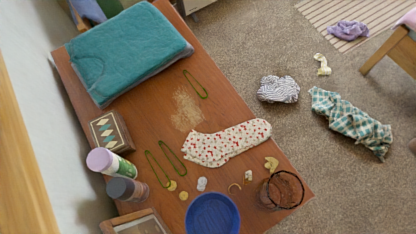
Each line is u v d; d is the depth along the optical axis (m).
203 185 0.615
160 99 0.720
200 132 0.675
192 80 0.740
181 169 0.637
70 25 1.615
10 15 0.729
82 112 0.714
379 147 1.473
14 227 0.122
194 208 0.572
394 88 1.697
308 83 1.741
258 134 0.659
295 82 1.701
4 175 0.132
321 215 1.406
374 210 1.404
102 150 0.500
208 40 1.928
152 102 0.717
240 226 0.579
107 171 0.510
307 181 1.482
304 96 1.703
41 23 0.993
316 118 1.636
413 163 1.496
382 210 1.403
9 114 0.153
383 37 1.866
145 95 0.727
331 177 1.485
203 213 0.587
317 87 1.726
